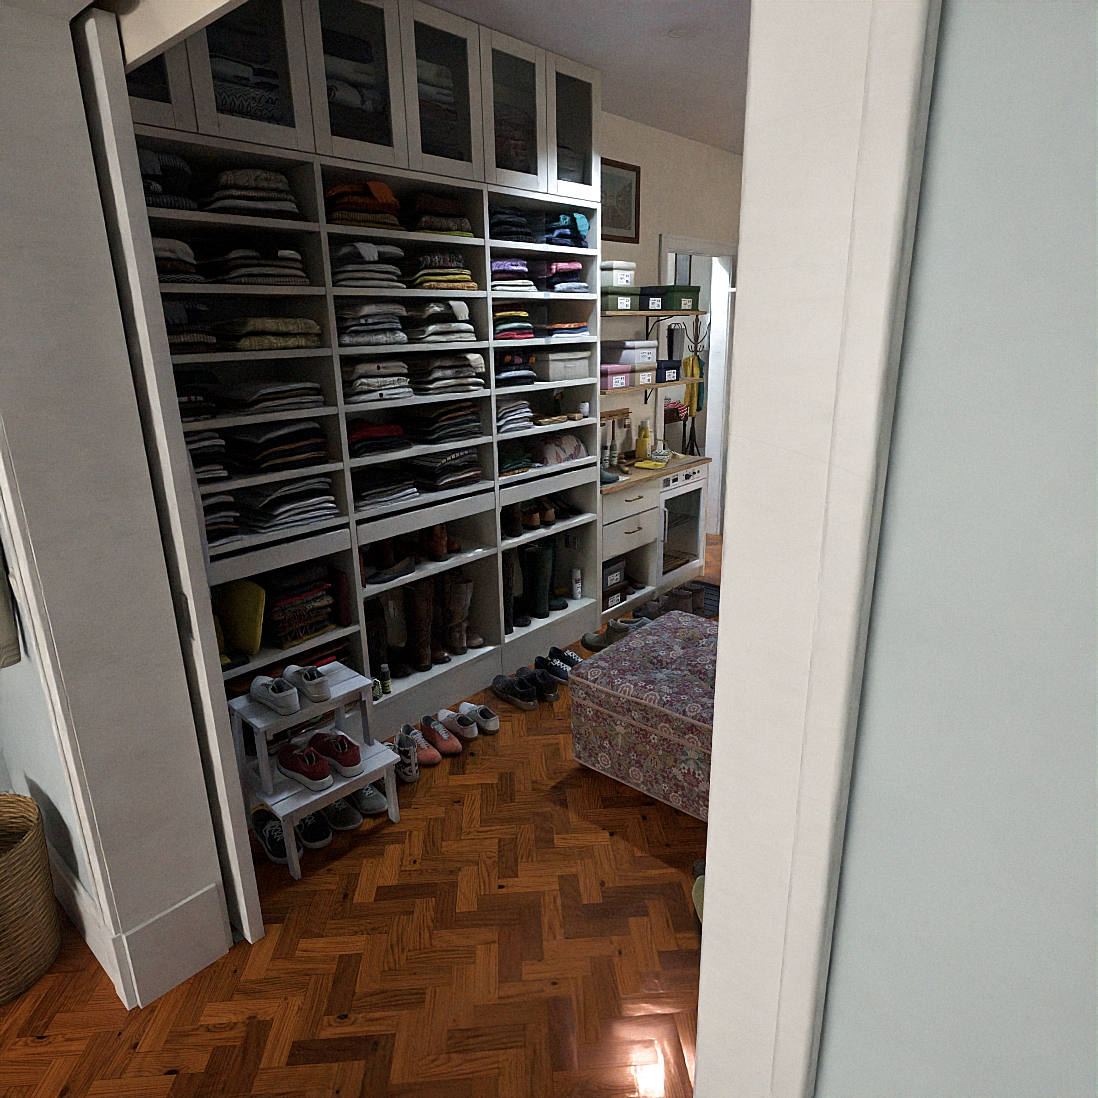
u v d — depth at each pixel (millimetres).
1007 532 328
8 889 1817
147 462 1747
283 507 2518
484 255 2975
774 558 389
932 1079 416
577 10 2664
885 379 328
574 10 2663
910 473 349
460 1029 1780
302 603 2663
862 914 421
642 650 2783
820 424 356
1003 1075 387
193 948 1929
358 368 2657
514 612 3708
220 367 2642
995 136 298
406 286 2910
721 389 5499
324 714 2791
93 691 1643
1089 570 311
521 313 3208
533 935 2049
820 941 418
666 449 8062
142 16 1363
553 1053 1717
